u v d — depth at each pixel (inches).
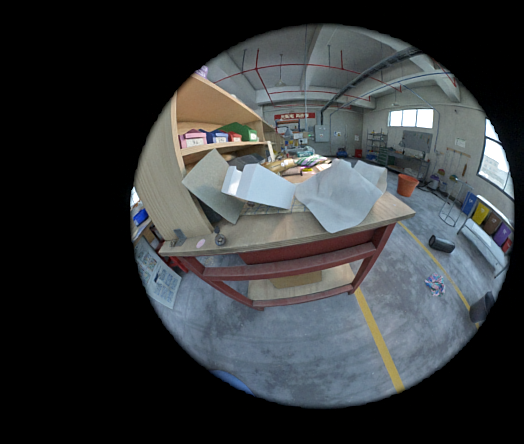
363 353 14.42
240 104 10.64
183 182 3.98
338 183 9.56
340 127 221.49
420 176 119.04
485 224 38.51
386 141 173.41
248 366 8.71
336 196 10.07
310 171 22.15
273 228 8.37
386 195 13.20
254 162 23.20
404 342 14.02
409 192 80.10
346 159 236.23
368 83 86.07
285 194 9.08
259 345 15.01
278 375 8.81
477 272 19.72
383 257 39.05
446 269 28.61
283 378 8.30
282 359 13.04
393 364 9.57
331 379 9.01
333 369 11.49
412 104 88.67
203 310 17.18
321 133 216.19
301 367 11.79
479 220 45.76
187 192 4.85
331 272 28.10
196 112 5.83
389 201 11.90
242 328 17.72
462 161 60.01
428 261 34.09
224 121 14.94
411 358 9.08
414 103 84.68
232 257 37.60
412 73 31.27
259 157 28.63
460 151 58.03
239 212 9.24
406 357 9.98
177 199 4.62
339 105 180.49
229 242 6.93
